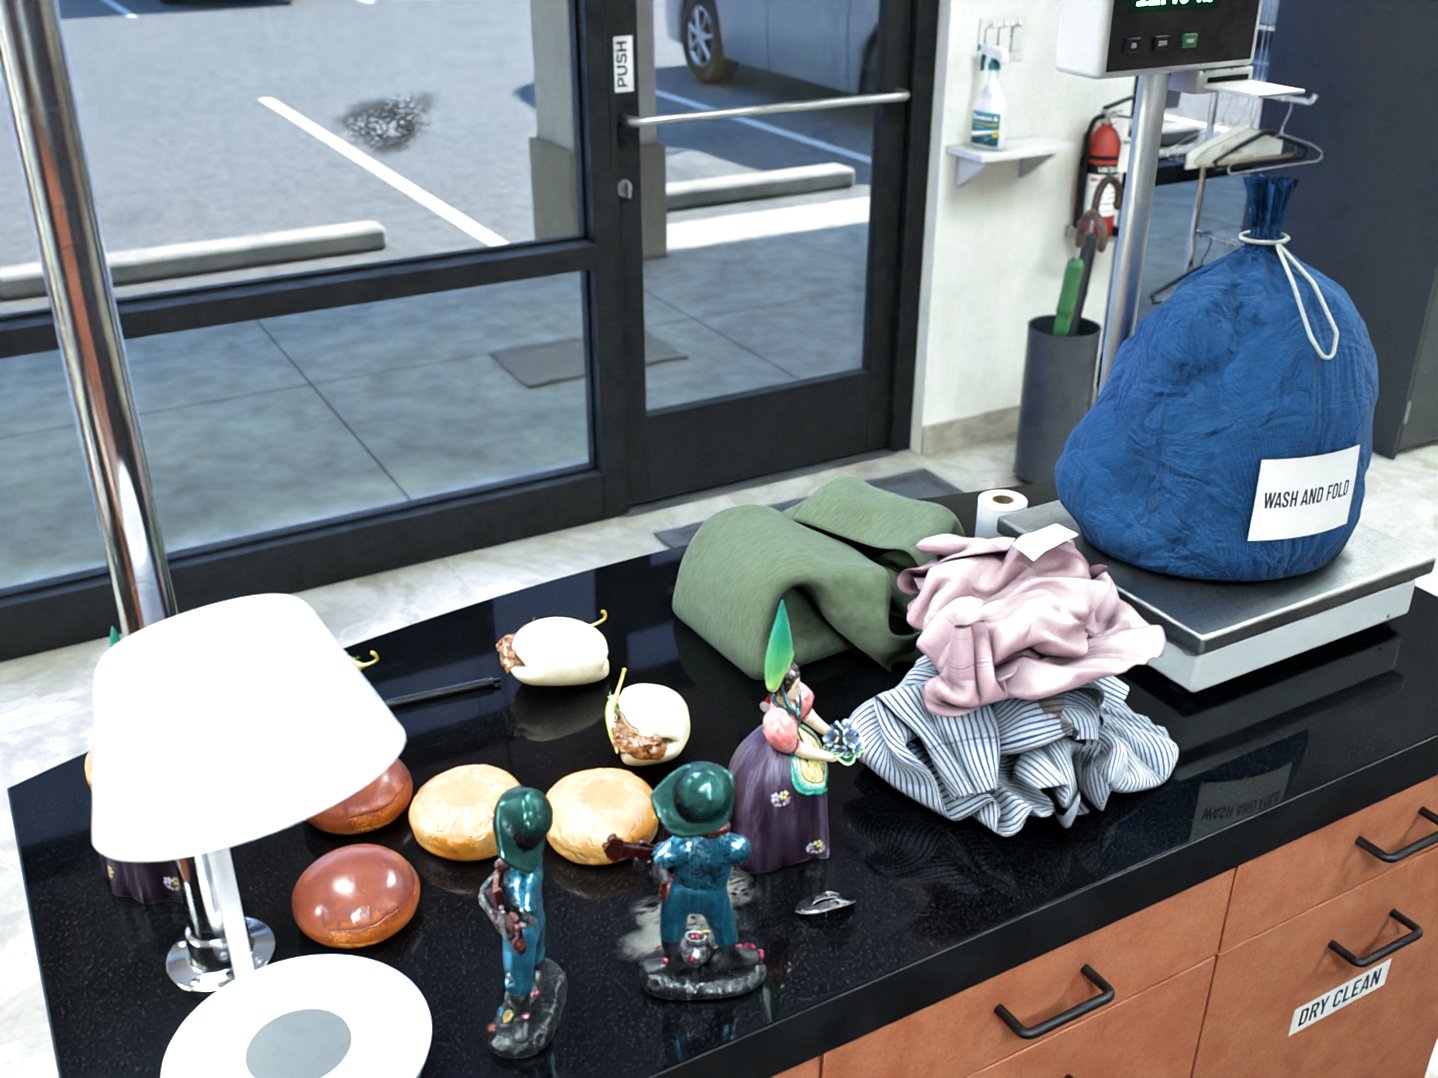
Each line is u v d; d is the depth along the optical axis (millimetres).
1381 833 1458
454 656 1519
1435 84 3882
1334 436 1409
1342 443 1417
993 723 1251
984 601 1285
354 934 1103
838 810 1281
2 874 2572
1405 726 1401
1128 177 1553
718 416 3981
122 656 839
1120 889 1212
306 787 821
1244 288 1403
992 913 1159
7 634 3210
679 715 1327
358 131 3194
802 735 1197
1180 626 1408
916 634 1459
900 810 1281
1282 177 1407
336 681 862
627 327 3722
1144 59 1446
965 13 3756
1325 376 1390
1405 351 4153
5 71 793
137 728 811
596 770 1260
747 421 4039
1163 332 1414
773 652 1157
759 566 1464
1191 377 1409
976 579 1319
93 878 1196
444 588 3549
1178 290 1422
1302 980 1504
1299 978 1498
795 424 4129
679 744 1313
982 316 4215
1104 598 1288
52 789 1307
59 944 1124
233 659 818
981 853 1227
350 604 3476
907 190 3956
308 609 882
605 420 3770
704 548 1544
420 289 3337
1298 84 4268
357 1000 1049
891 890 1184
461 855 1207
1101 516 1502
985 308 4208
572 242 3544
